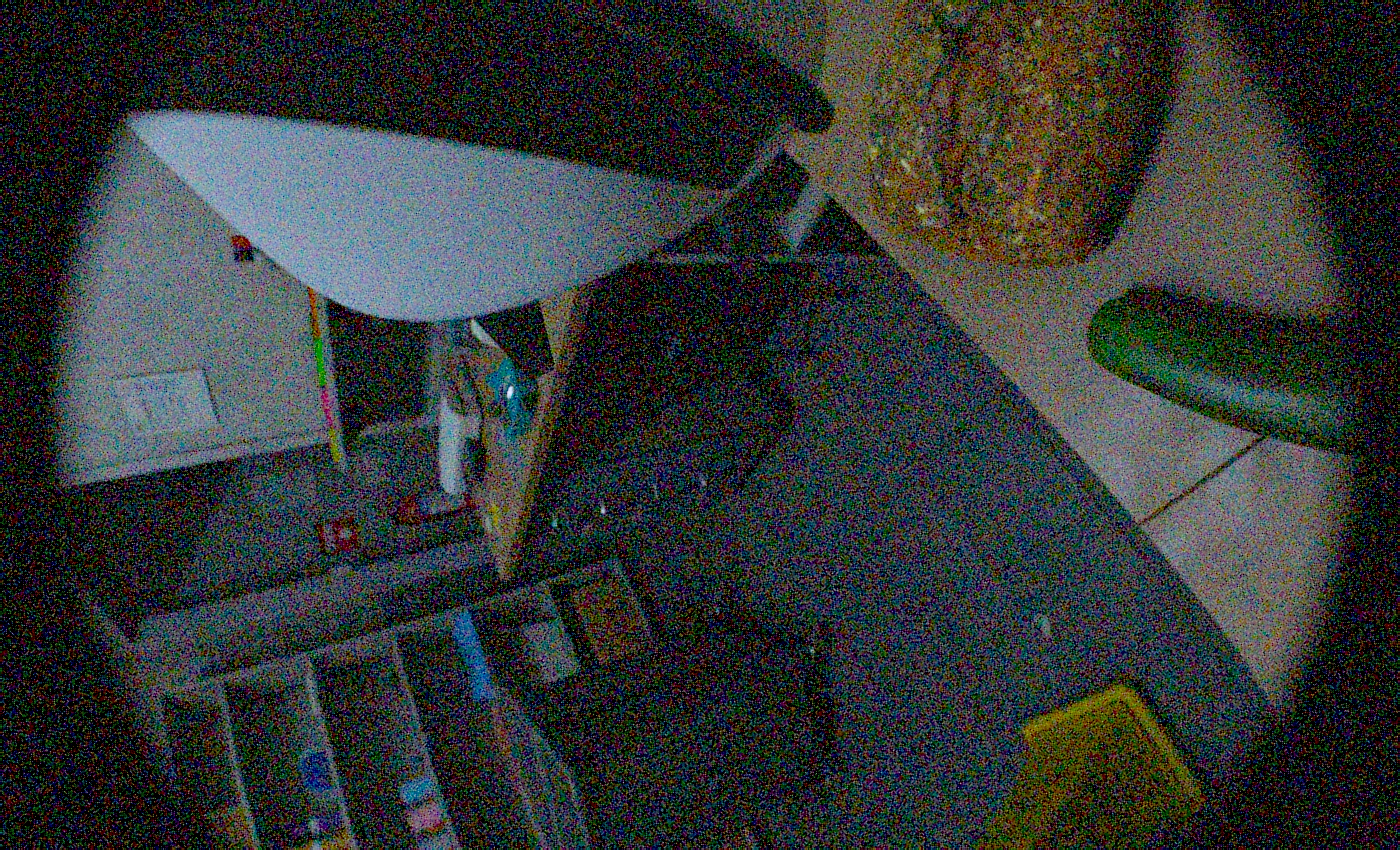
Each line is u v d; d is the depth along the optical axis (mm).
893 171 296
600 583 2678
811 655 1702
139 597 2099
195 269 1056
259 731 2004
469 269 56
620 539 2920
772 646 1797
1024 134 236
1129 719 992
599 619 2565
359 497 2813
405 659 2410
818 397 1644
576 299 841
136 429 1231
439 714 2320
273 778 1920
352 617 2442
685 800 1421
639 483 1501
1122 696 1021
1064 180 239
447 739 2269
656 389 1558
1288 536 228
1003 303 332
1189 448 262
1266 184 216
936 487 1371
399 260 54
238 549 2418
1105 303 263
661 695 1581
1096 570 1084
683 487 1666
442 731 2282
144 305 1042
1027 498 1188
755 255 87
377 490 2875
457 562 2588
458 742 2278
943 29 244
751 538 2009
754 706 1571
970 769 1387
